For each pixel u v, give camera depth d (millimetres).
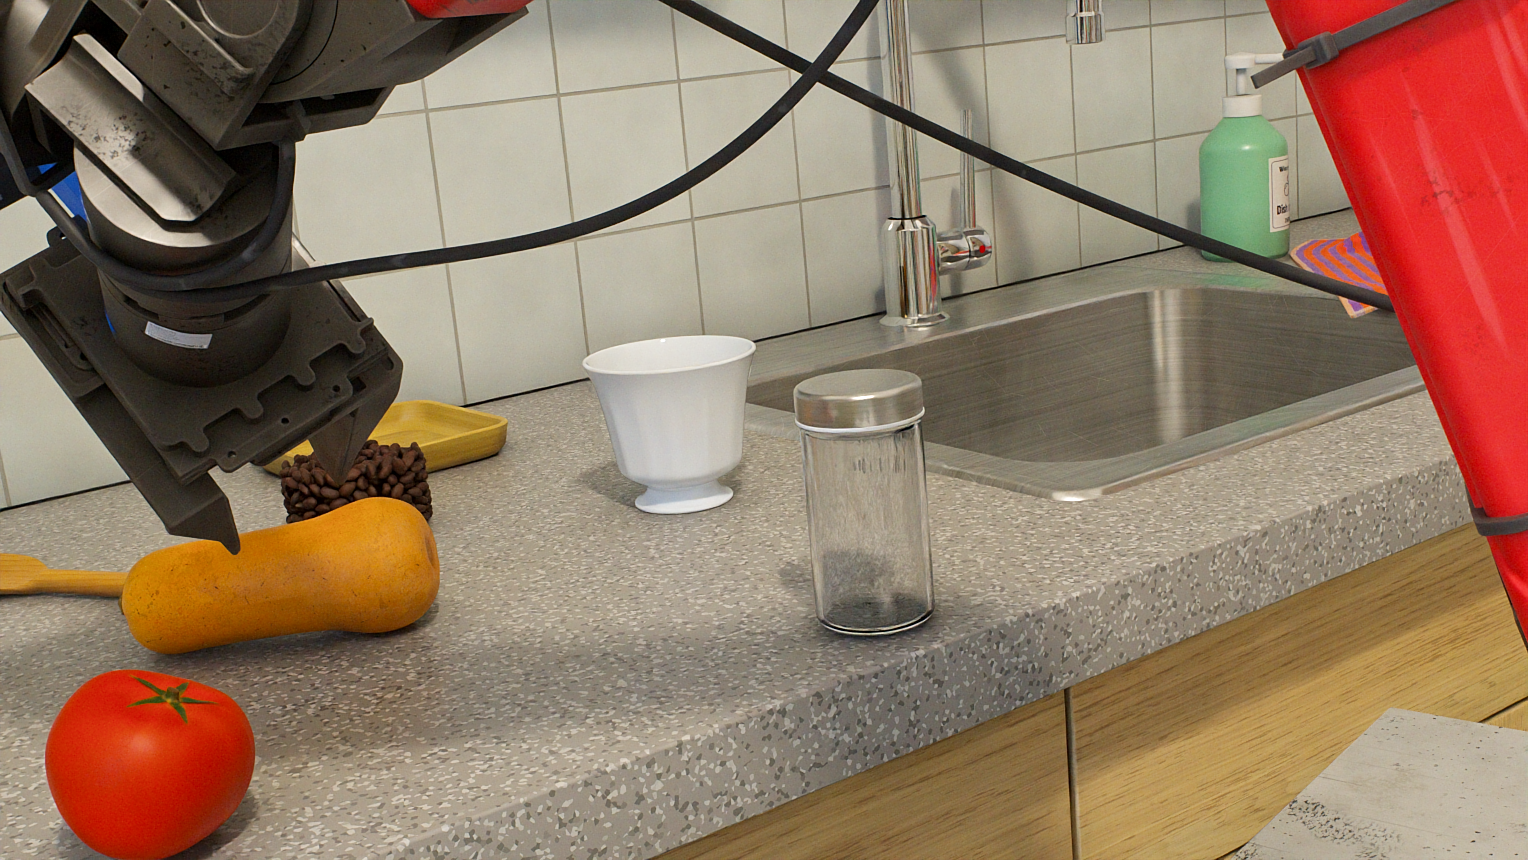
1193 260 1548
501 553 872
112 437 580
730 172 1321
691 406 887
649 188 1281
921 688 696
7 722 706
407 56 473
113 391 570
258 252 485
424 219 1180
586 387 1246
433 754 637
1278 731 906
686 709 657
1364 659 942
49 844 592
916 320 1330
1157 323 1431
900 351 1284
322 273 507
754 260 1345
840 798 733
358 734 661
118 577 849
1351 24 379
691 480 903
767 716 652
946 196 1451
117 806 544
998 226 1490
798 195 1361
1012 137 1485
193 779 551
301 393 582
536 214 1229
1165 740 853
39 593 875
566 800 604
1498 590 1011
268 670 738
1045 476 912
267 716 687
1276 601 824
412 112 1164
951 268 1351
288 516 920
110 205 474
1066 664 744
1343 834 631
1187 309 1426
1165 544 795
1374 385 1039
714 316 1331
